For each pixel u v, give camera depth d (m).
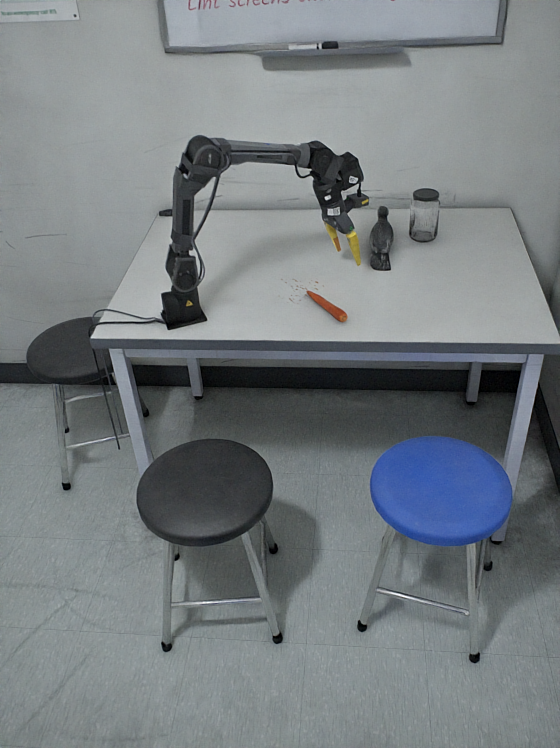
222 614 1.911
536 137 2.032
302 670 1.772
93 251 2.396
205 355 1.734
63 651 1.847
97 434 2.523
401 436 2.436
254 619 1.894
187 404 2.633
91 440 2.262
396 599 1.922
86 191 2.263
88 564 2.067
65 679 1.784
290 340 1.641
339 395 2.631
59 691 1.760
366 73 1.968
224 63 1.986
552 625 1.836
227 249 2.019
